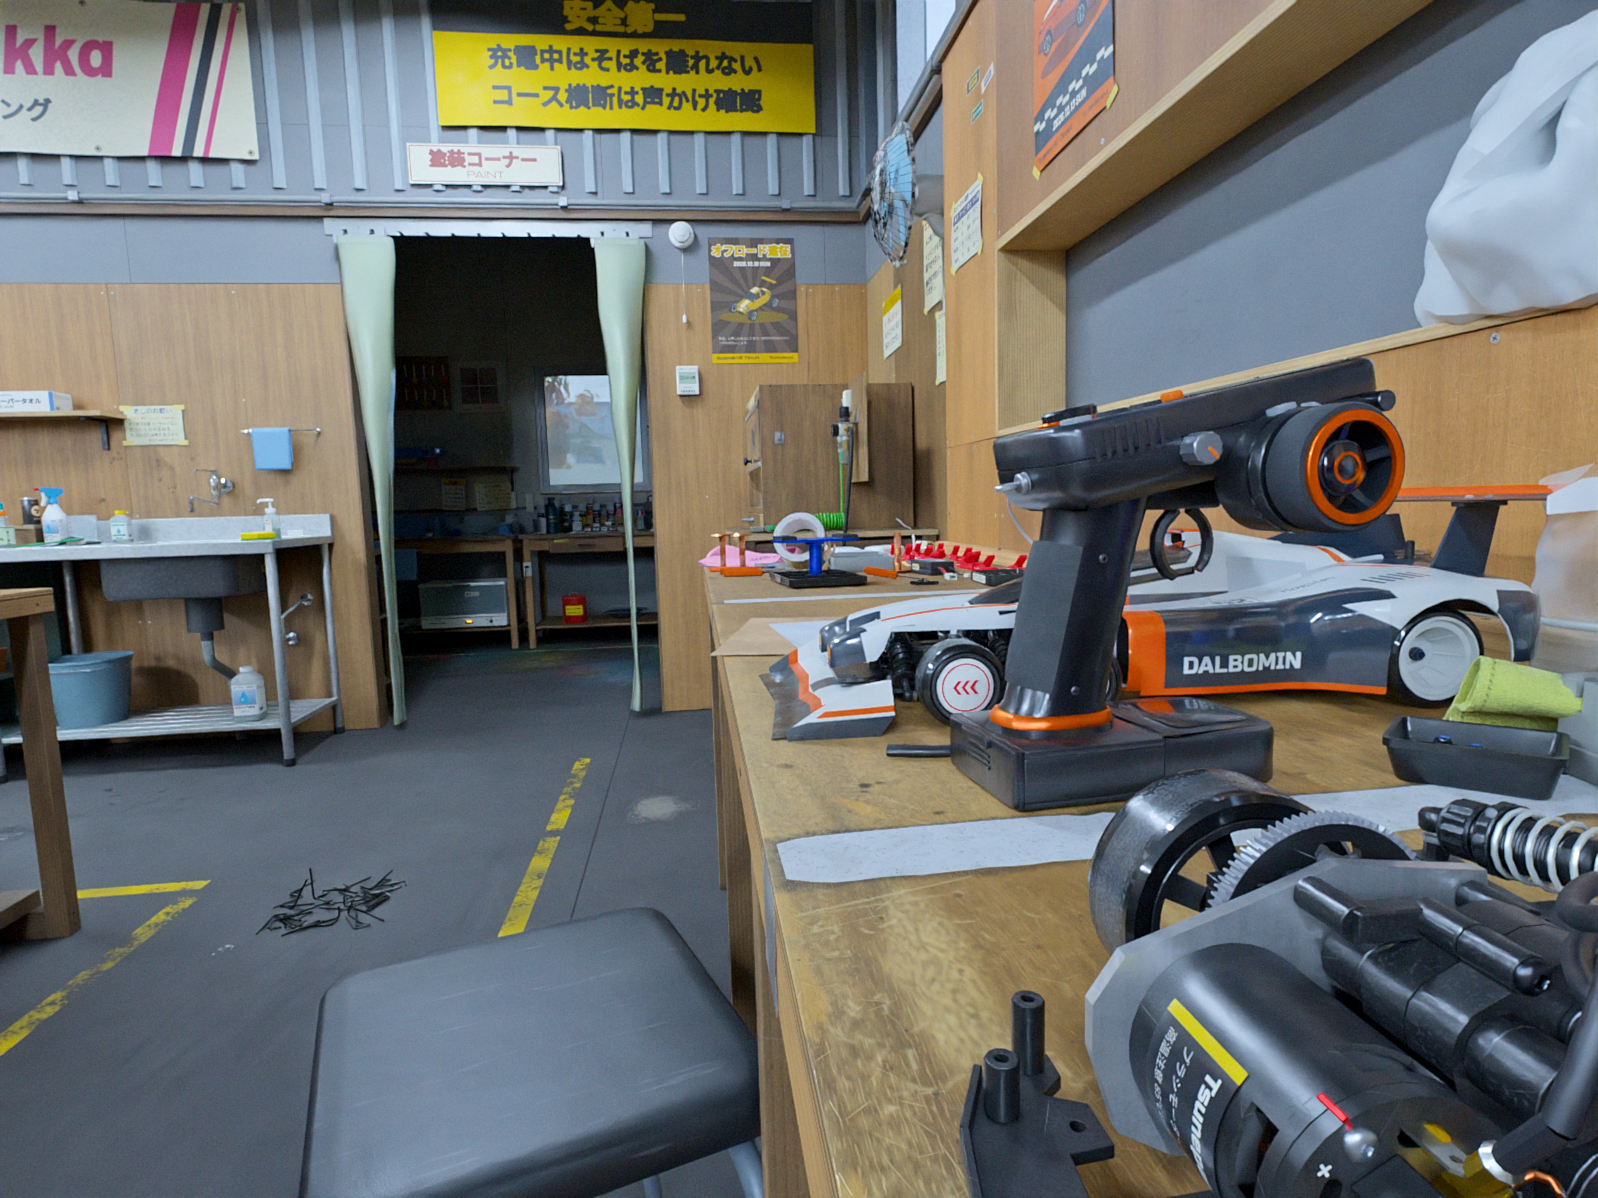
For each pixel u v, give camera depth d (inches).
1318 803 15.19
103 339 135.65
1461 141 34.99
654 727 142.37
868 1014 9.37
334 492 142.19
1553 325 25.87
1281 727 20.14
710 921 75.50
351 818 103.78
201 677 142.63
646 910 39.12
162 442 138.04
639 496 248.44
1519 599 20.68
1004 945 10.73
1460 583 20.69
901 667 22.70
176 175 134.53
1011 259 70.68
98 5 129.90
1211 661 21.28
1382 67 38.72
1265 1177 4.72
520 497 244.41
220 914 79.57
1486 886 6.25
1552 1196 5.16
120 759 132.53
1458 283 27.19
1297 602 21.81
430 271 235.33
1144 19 47.45
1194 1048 5.52
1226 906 6.23
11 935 75.54
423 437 239.55
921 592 51.23
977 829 14.45
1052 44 58.78
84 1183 47.63
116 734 123.50
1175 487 15.52
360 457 143.19
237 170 135.01
